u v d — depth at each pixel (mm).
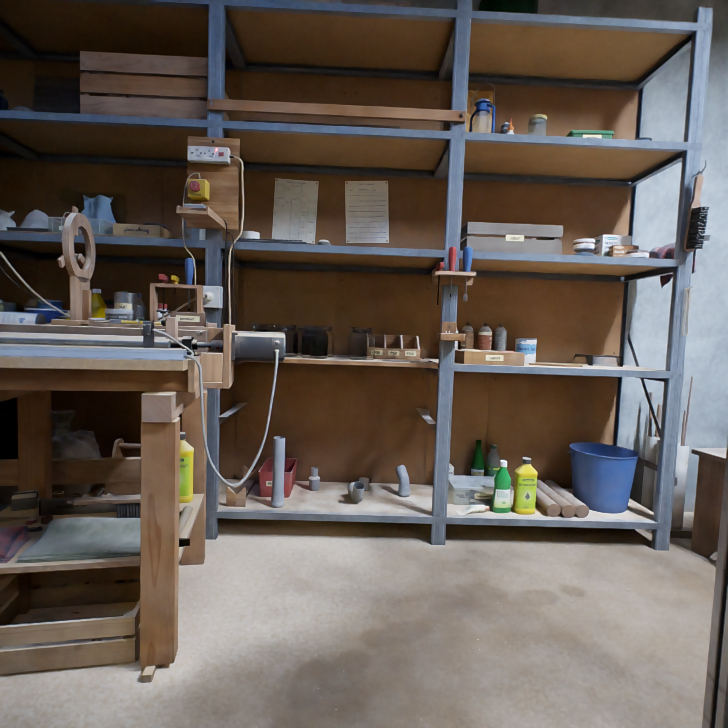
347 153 2058
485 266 2144
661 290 2356
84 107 1845
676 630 1430
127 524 1361
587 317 2326
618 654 1310
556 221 2290
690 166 1871
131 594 1460
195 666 1205
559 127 2260
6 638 1138
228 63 2197
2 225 2123
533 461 2370
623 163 2059
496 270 2259
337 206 2261
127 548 1249
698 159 1871
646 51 1996
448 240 1869
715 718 564
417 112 1817
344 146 1981
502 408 2348
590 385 2350
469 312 2311
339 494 2177
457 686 1169
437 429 1920
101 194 2227
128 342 1194
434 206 2272
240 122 1818
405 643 1324
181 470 1595
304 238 2267
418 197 2267
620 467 2018
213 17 1791
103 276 2258
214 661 1226
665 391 1947
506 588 1634
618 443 2405
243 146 2021
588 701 1135
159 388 1164
